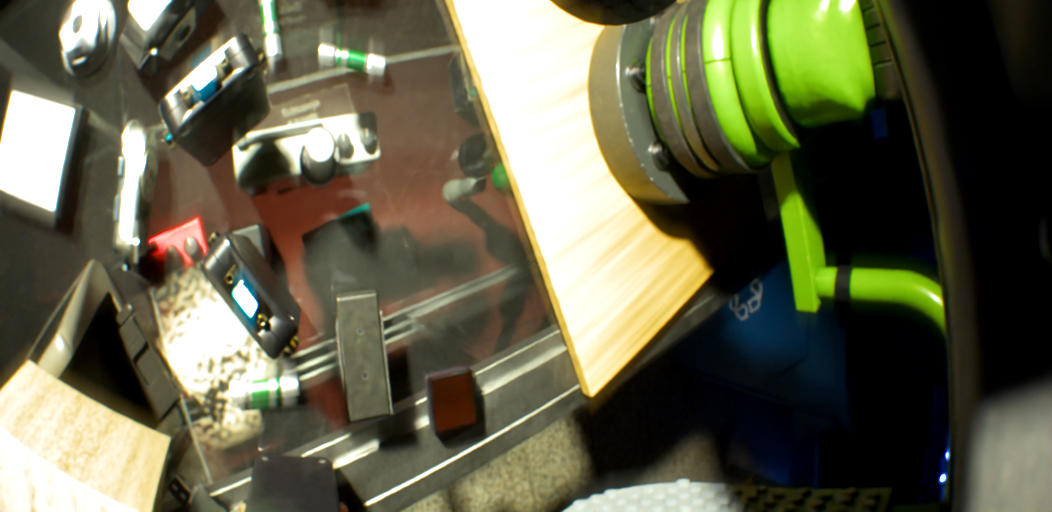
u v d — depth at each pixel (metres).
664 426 1.838
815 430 1.262
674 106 0.339
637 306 0.436
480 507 1.403
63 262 0.758
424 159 0.835
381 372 0.287
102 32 0.200
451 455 0.366
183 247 0.376
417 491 0.350
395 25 1.238
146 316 0.902
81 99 0.768
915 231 2.479
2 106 0.579
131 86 0.855
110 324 0.215
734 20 0.283
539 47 0.375
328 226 0.675
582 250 0.400
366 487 0.329
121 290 0.338
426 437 0.355
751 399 2.206
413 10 1.264
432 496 1.319
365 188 0.780
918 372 2.350
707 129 0.318
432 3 1.293
